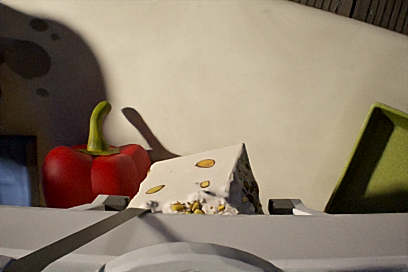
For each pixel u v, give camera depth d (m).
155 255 0.076
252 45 0.268
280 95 0.273
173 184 0.180
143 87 0.292
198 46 0.275
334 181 0.282
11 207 0.135
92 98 0.302
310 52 0.261
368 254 0.105
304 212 0.165
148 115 0.297
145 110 0.296
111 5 0.279
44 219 0.126
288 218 0.133
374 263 0.103
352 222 0.129
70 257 0.104
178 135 0.296
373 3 0.713
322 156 0.279
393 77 0.254
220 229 0.124
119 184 0.250
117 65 0.291
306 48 0.261
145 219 0.130
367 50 0.253
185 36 0.275
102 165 0.252
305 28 0.257
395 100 0.257
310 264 0.103
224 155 0.195
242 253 0.080
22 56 0.304
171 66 0.283
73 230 0.119
